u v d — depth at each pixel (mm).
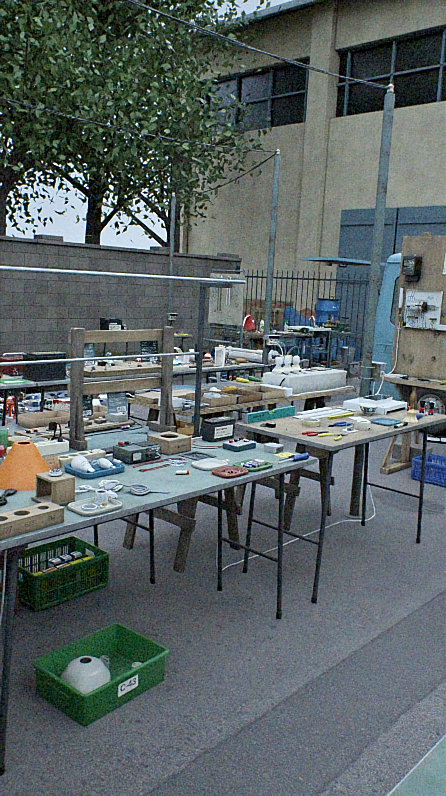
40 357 4524
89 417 3276
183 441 2797
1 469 2246
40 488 2118
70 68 9822
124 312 11717
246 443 2906
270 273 6157
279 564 2911
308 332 10297
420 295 5398
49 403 7575
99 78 10574
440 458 5443
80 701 2182
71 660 2468
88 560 3078
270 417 3446
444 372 5317
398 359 5580
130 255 11632
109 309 11469
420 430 7118
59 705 2264
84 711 2179
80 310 11038
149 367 5227
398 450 5755
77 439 2761
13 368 4795
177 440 2769
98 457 2608
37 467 2254
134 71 11168
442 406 6974
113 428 3191
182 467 2580
